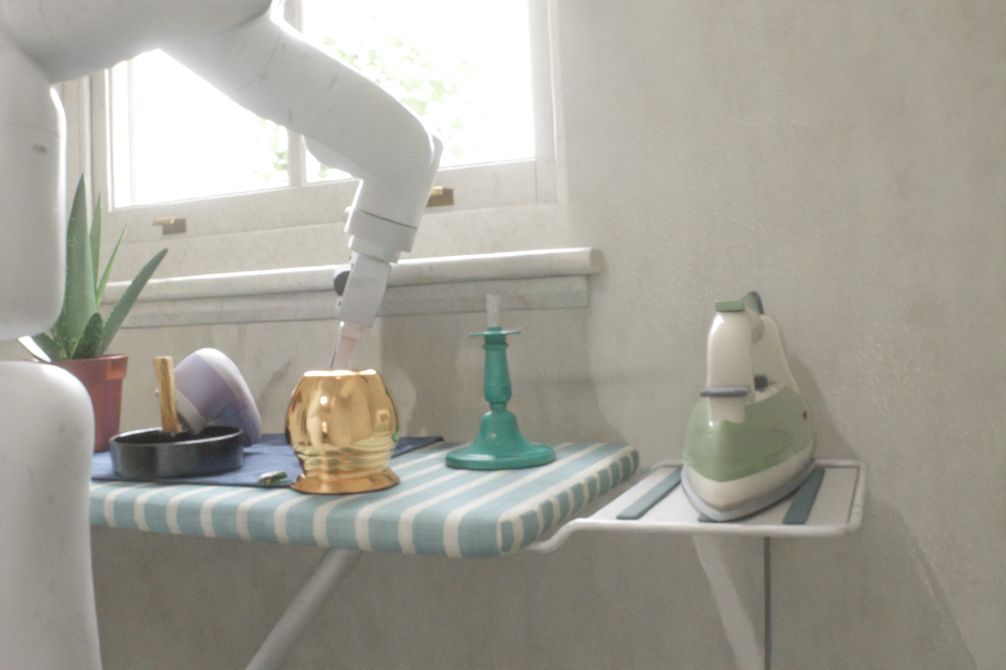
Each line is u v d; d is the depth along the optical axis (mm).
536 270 1011
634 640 1021
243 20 665
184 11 600
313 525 685
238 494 750
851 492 725
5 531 520
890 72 899
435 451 962
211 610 1254
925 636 899
